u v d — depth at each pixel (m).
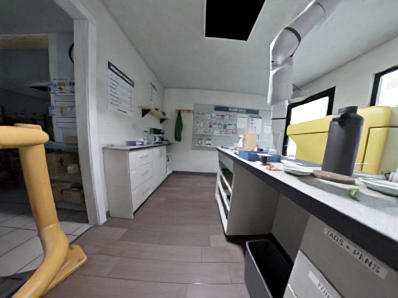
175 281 0.587
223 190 1.292
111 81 0.997
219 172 1.559
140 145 1.299
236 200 0.829
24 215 0.929
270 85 0.310
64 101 1.148
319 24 0.214
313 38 0.995
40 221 0.489
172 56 1.446
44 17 0.886
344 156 0.317
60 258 0.394
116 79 1.056
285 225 0.737
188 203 1.465
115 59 1.011
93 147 0.860
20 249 0.645
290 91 0.279
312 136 0.795
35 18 0.890
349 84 1.212
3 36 1.039
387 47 0.903
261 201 0.835
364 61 1.069
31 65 1.562
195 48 1.292
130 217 1.067
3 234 0.727
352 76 1.180
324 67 1.365
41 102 3.136
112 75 1.000
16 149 2.492
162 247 0.799
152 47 1.286
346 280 0.135
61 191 1.067
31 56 1.370
